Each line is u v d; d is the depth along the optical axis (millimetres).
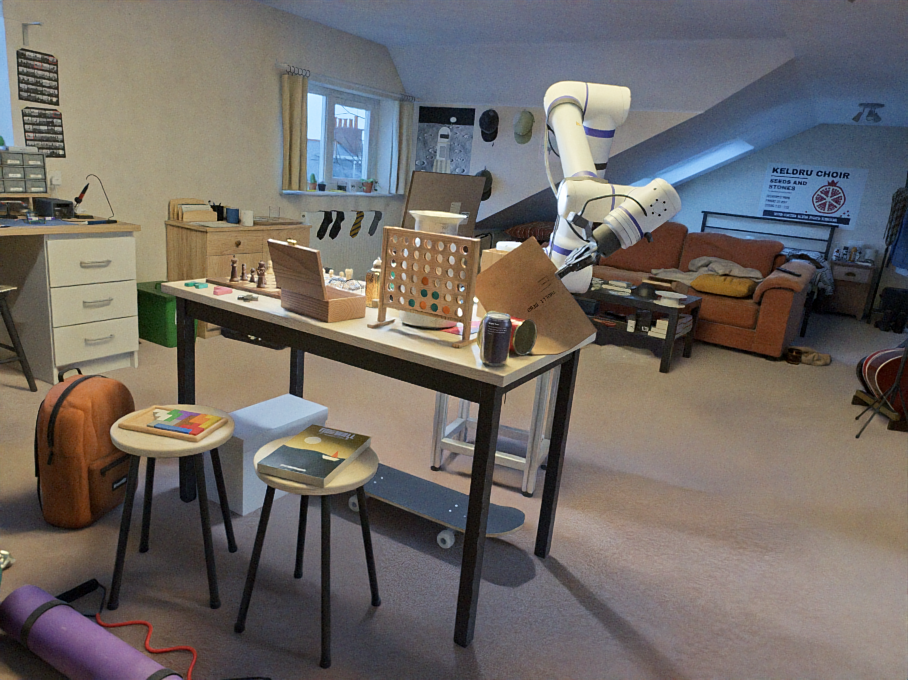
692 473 2779
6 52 3137
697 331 5061
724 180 7745
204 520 1653
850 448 3239
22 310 3109
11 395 2913
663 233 5710
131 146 3767
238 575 1832
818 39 3544
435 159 5851
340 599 1772
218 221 4238
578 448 2927
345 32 5029
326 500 1490
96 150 3601
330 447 1587
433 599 1808
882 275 7076
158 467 2396
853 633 1833
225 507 1870
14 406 2801
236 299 1867
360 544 2034
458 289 1610
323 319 1708
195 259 3957
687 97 4582
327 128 5308
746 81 4287
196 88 4043
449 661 1587
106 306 3187
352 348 1667
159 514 2093
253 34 4315
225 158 4336
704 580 2019
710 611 1872
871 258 6967
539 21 4122
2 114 3253
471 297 1587
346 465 1541
